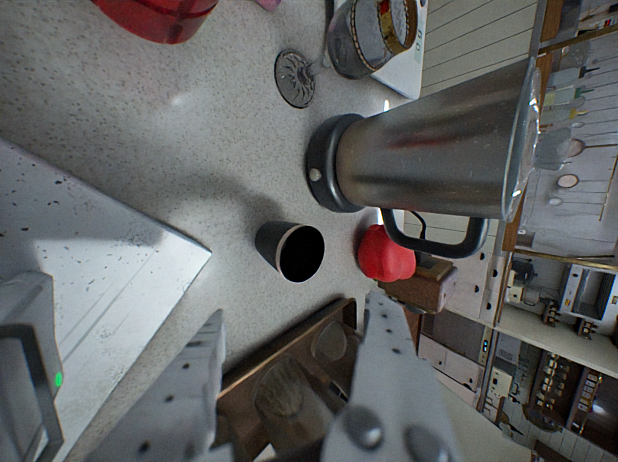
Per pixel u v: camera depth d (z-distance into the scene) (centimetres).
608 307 200.9
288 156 20.9
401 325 7.7
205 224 16.5
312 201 24.0
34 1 9.9
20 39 9.8
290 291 23.7
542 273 258.5
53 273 10.4
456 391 188.5
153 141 13.6
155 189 14.0
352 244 30.7
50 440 6.3
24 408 6.0
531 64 11.7
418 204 16.6
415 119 15.0
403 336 7.0
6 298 7.1
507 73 12.2
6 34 9.5
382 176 16.9
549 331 236.9
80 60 11.1
